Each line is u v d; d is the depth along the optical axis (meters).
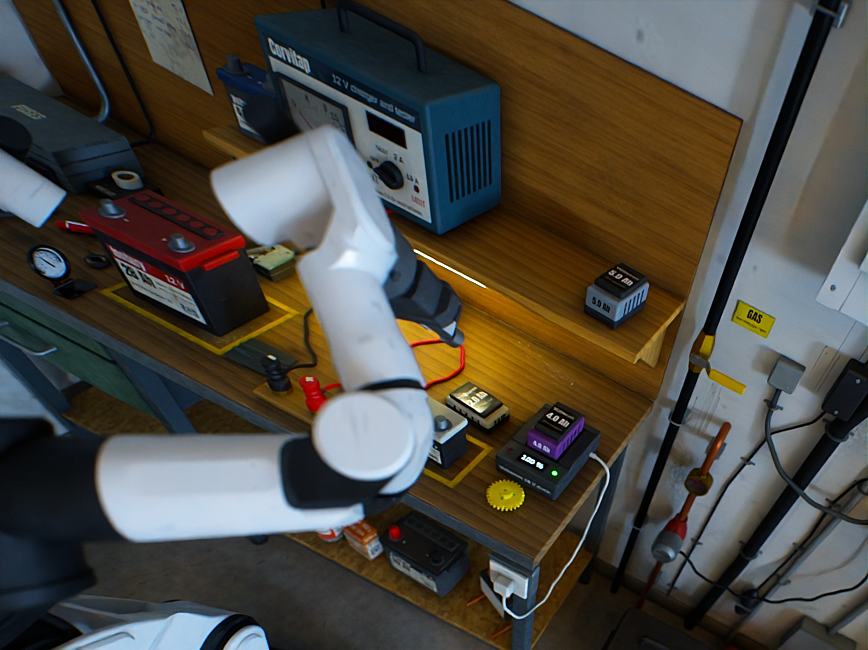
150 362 0.953
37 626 0.655
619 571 1.813
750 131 0.811
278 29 0.759
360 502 0.454
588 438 1.056
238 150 0.910
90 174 1.111
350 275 0.475
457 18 0.838
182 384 0.967
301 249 1.206
